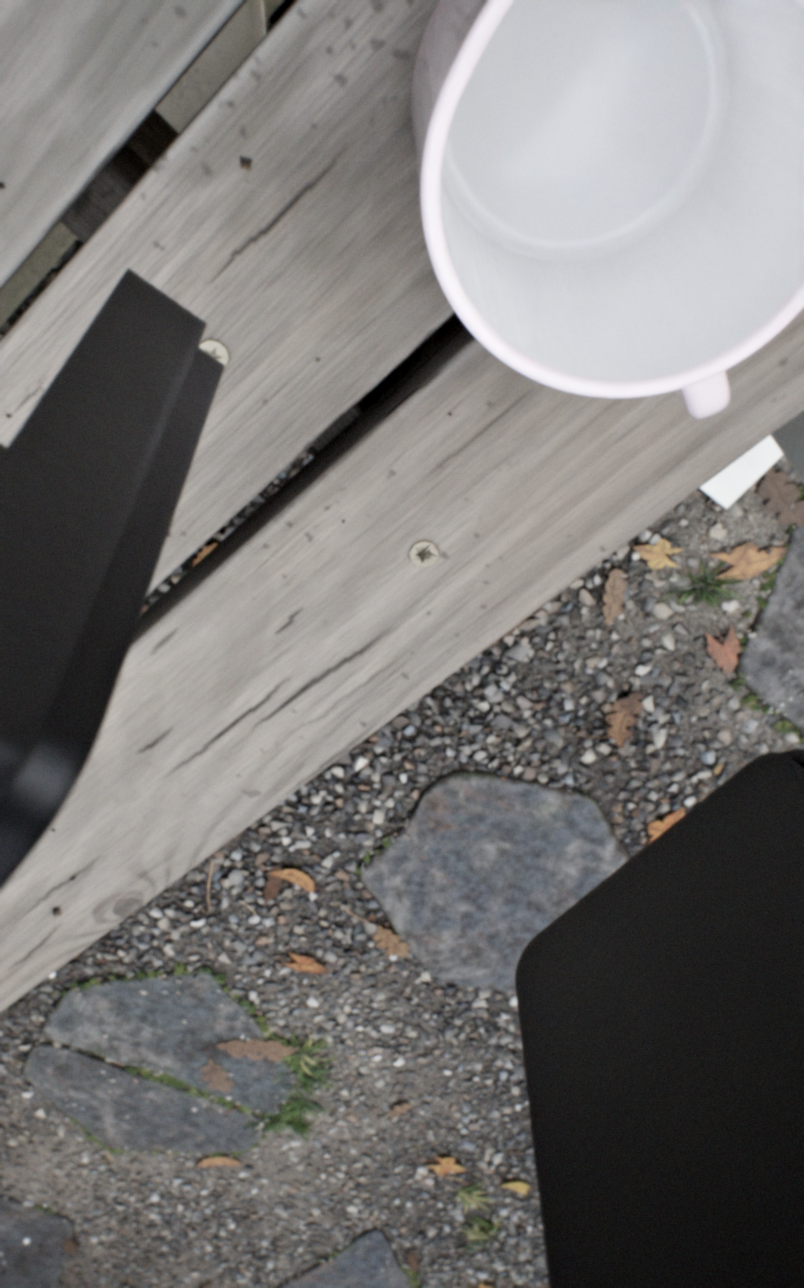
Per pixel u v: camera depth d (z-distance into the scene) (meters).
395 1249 2.039
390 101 0.231
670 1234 0.066
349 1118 1.799
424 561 0.292
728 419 0.271
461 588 0.298
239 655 0.310
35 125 0.234
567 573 0.295
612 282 0.224
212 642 0.308
